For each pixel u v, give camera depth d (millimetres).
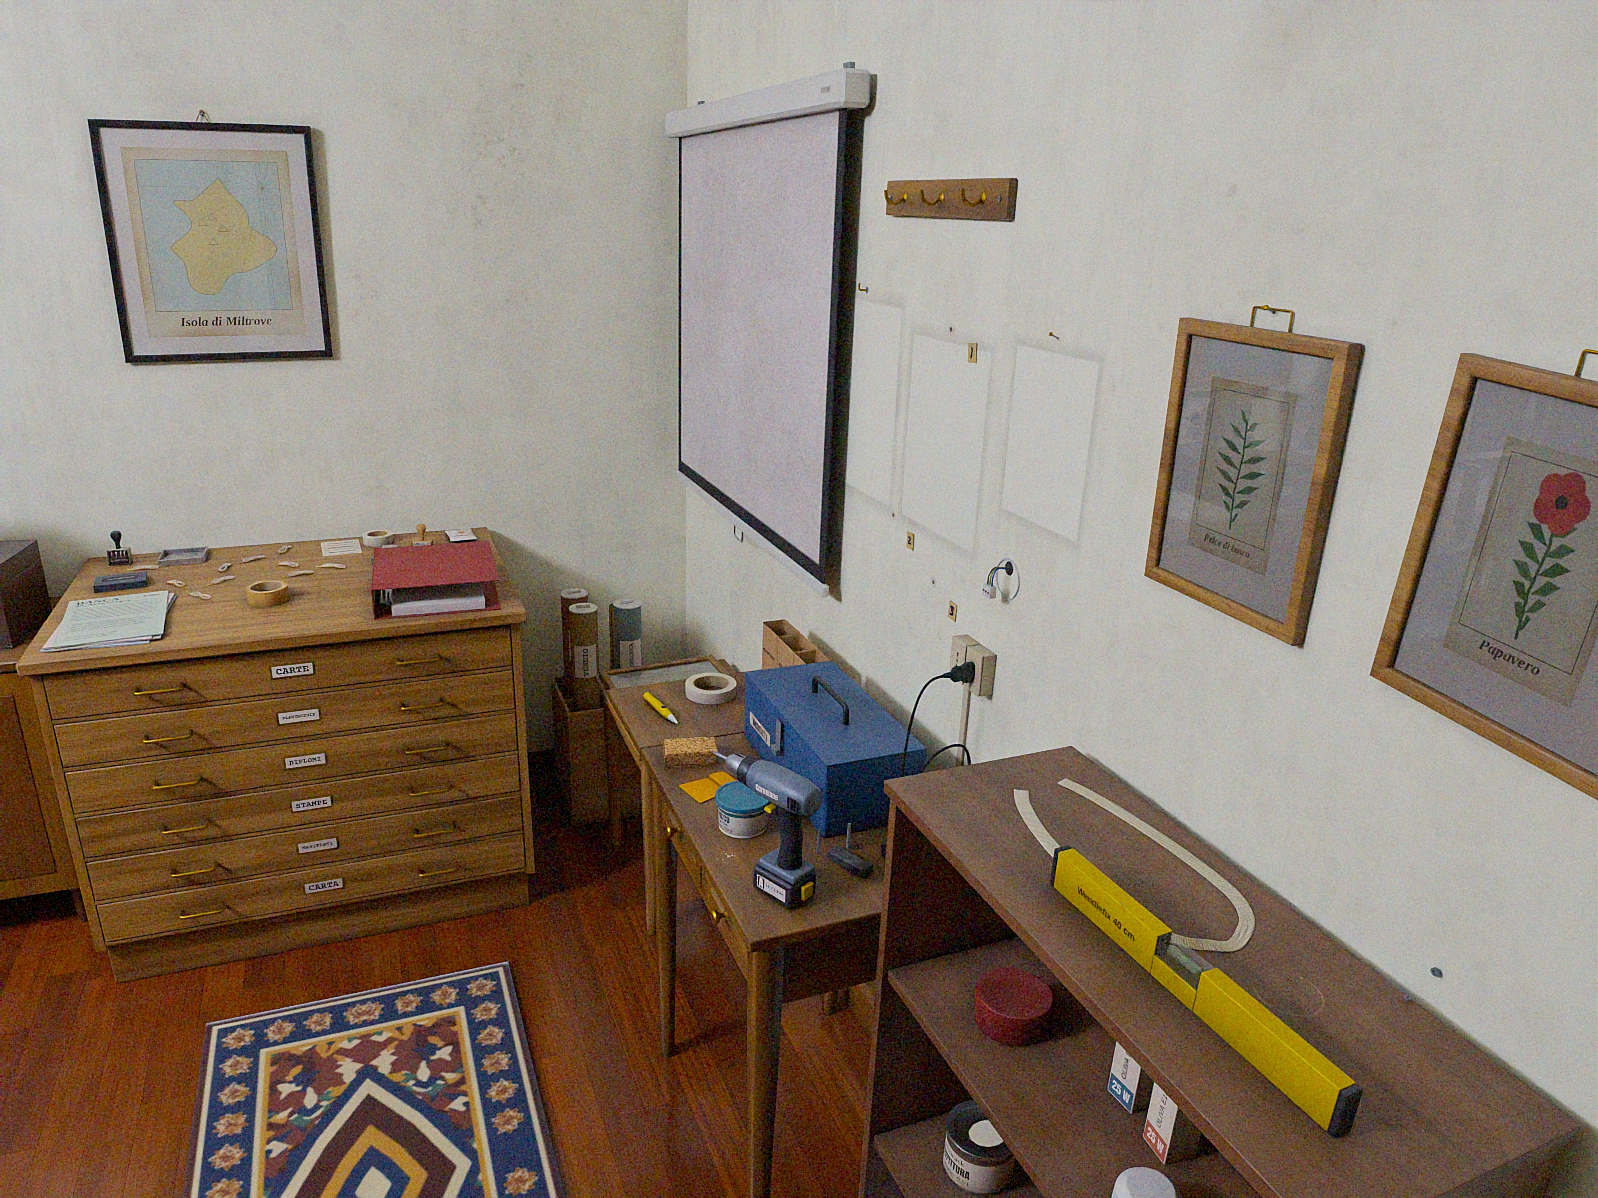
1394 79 990
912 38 1805
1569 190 855
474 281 2910
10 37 2348
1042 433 1578
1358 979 1069
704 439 2970
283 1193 1948
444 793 2589
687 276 2969
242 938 2547
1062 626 1581
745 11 2495
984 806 1373
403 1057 2285
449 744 2552
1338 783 1139
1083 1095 1302
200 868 2419
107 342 2625
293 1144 2054
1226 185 1200
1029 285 1571
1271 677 1214
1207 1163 1208
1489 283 928
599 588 3348
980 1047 1376
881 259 1993
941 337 1820
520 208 2892
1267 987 1055
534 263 2954
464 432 3034
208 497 2833
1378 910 1104
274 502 2902
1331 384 1072
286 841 2477
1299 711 1180
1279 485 1161
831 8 2077
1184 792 1369
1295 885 1208
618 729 2814
